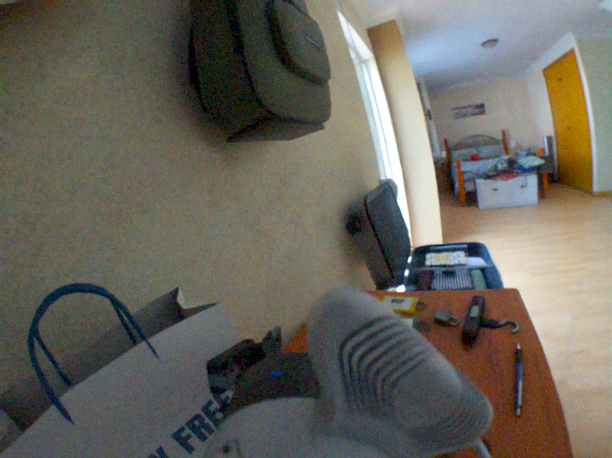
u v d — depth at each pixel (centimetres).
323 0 95.5
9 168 11.3
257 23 23.7
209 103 28.5
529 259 155.7
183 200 31.6
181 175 31.5
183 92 31.4
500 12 158.0
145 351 13.8
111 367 11.2
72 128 17.5
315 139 69.6
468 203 377.2
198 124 34.2
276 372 8.8
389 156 225.0
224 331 20.9
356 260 89.9
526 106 389.8
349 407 5.3
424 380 5.4
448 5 161.8
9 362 8.9
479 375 25.4
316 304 7.1
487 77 409.3
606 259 102.0
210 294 34.1
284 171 54.4
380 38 193.3
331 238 72.6
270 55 25.8
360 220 76.8
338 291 6.6
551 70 252.0
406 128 214.9
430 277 92.8
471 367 27.4
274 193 50.6
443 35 229.4
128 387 11.7
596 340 60.0
